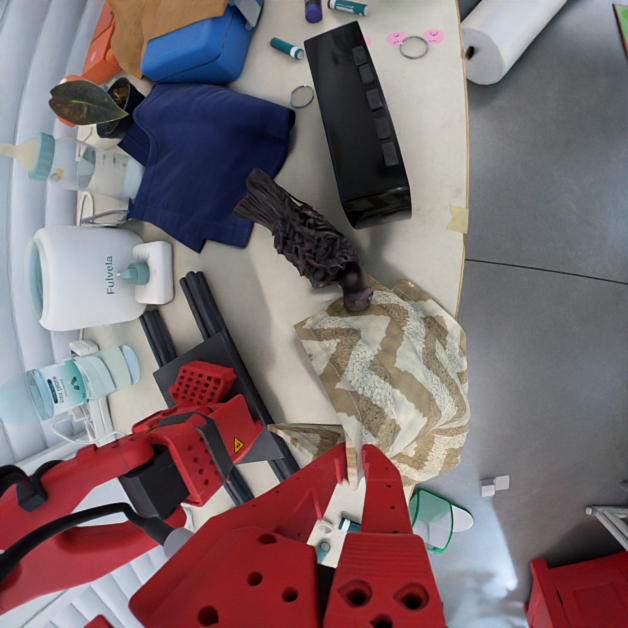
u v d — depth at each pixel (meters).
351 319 0.171
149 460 0.113
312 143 0.196
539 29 0.437
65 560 0.068
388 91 0.166
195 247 0.251
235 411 0.175
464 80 0.143
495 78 0.570
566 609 0.497
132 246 0.263
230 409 0.171
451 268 0.174
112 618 0.490
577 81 0.505
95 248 0.219
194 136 0.217
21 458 0.363
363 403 0.110
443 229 0.172
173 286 0.276
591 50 0.447
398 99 0.165
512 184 0.683
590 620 0.408
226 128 0.197
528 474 0.777
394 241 0.186
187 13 0.149
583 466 0.683
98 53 0.240
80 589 0.398
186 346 0.282
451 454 0.170
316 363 0.144
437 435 0.170
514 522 0.812
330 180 0.196
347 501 0.237
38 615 0.274
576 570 0.616
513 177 0.677
